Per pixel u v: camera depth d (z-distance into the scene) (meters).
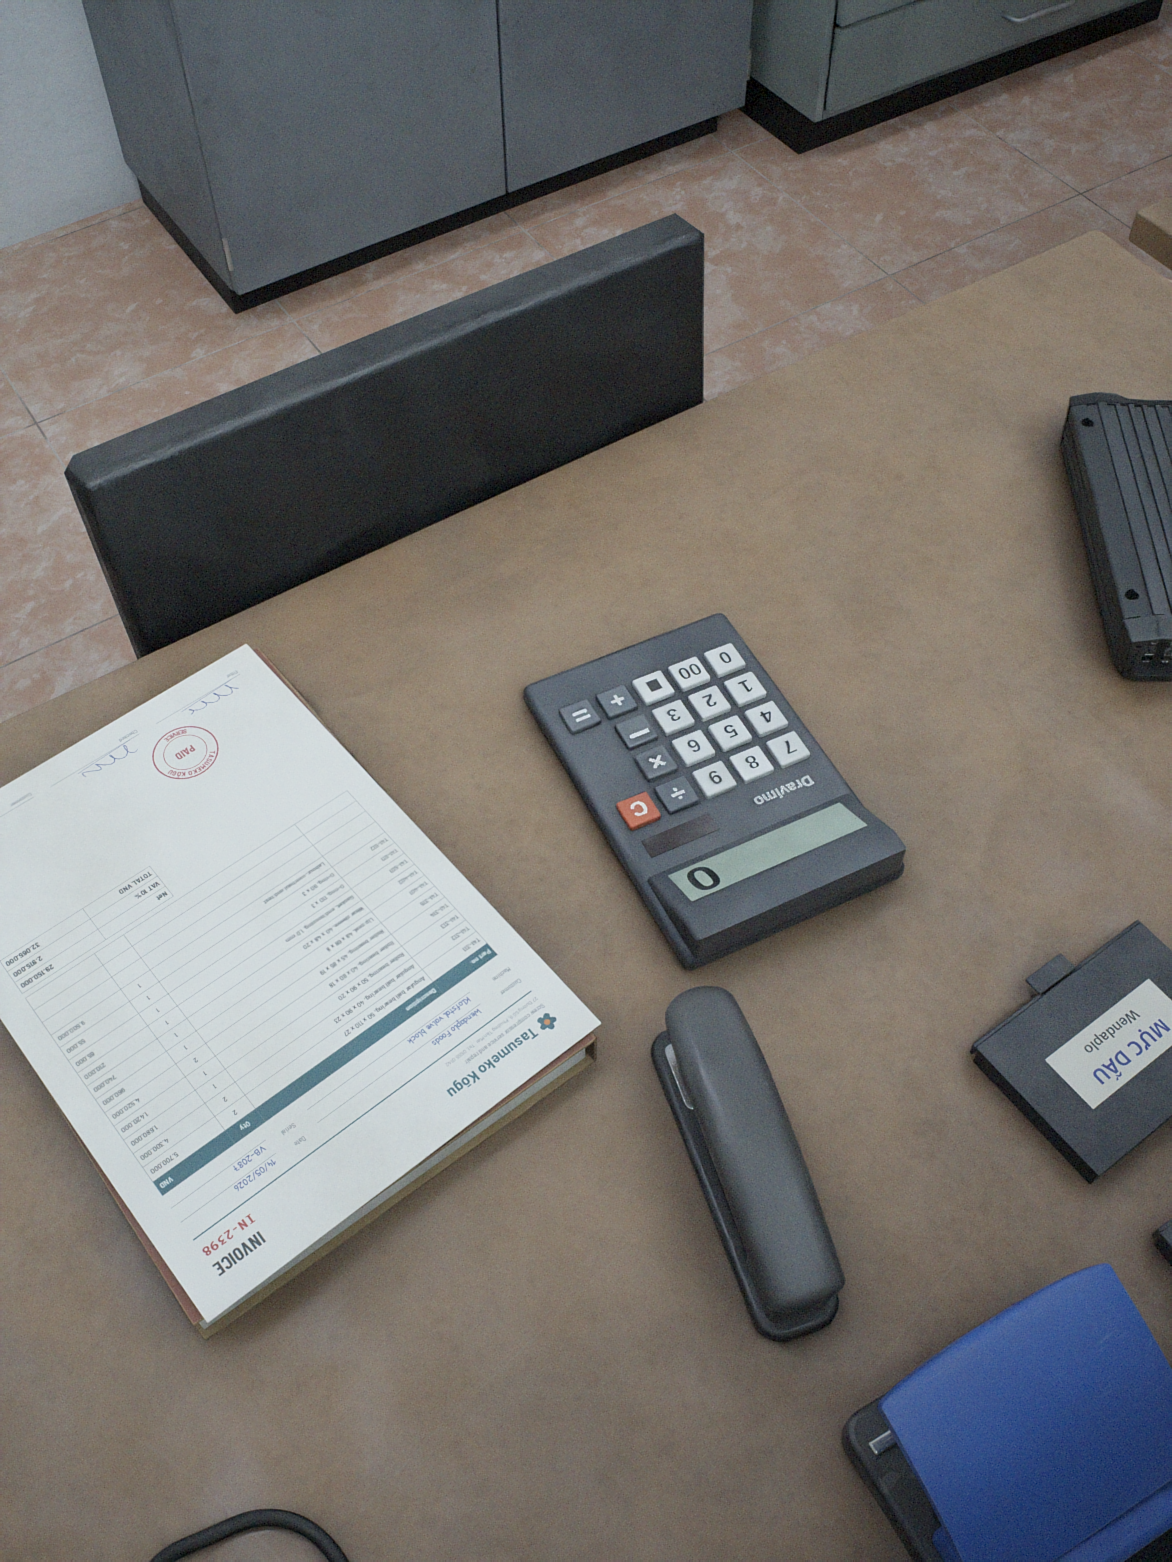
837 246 2.297
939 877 0.757
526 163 2.239
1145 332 1.006
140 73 2.026
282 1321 0.632
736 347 2.158
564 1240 0.652
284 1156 0.647
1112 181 2.398
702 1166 0.662
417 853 0.737
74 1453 0.601
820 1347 0.624
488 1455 0.600
